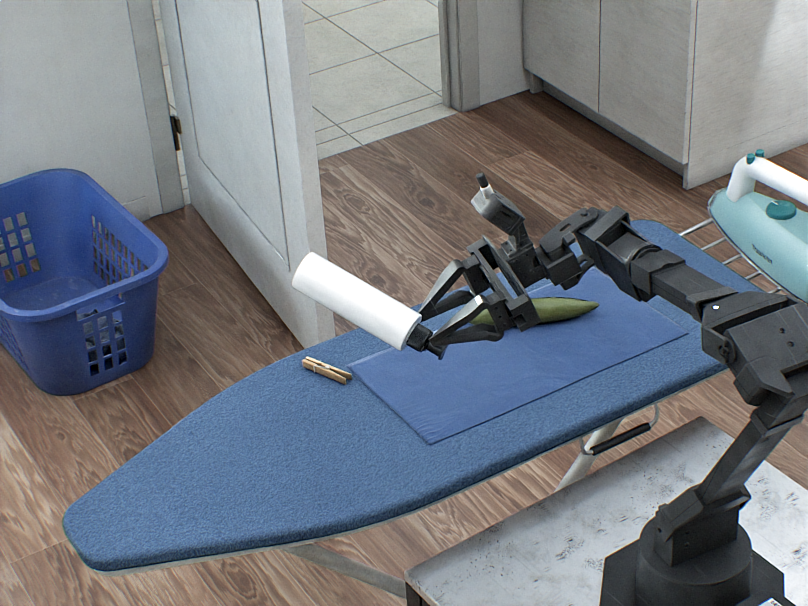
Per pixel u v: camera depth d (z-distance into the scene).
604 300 2.101
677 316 2.064
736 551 1.703
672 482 1.924
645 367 1.976
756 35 3.855
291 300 3.468
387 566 2.921
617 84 4.061
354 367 2.005
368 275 3.742
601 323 2.057
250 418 1.933
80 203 3.702
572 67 4.217
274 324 3.593
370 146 4.271
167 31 3.740
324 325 3.355
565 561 1.820
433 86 4.551
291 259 3.371
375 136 4.317
